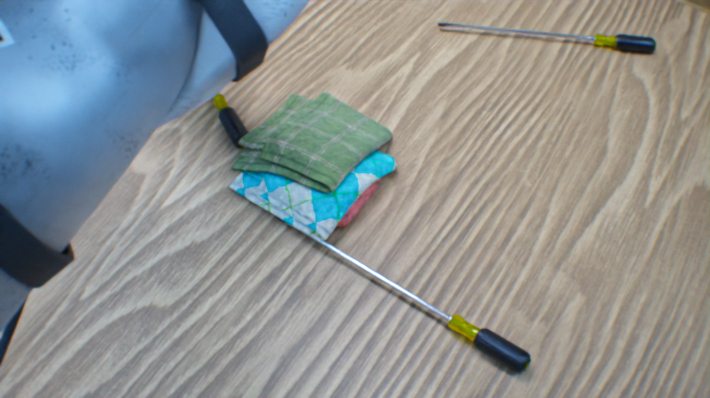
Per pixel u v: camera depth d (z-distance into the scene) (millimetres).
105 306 792
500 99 976
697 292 792
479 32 1060
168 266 823
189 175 903
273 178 855
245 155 891
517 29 1041
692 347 750
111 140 270
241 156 893
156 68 275
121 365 749
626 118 955
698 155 915
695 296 789
